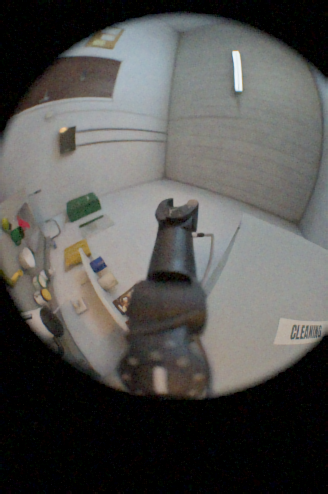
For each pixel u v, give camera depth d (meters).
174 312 0.061
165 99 1.596
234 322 0.083
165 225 0.182
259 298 0.109
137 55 0.510
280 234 0.255
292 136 0.804
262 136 1.121
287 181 1.116
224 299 0.120
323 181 0.569
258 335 0.051
